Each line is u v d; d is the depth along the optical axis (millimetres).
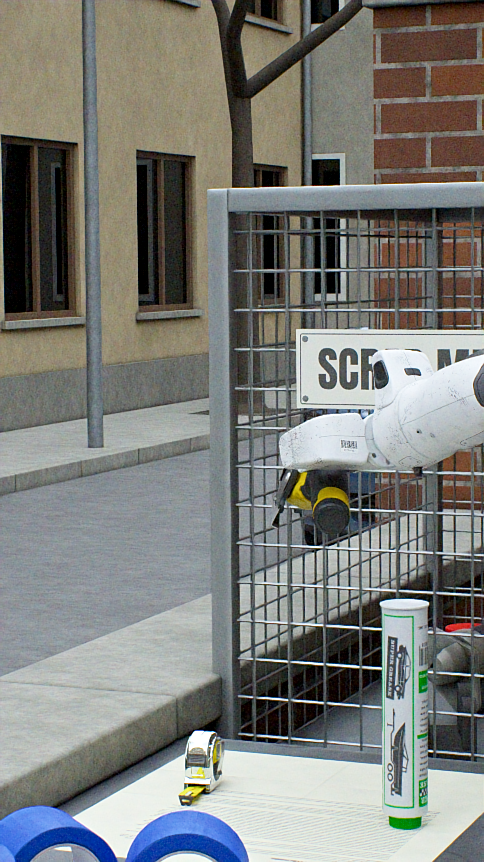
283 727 2859
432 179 4228
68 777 2183
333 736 2792
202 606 3082
